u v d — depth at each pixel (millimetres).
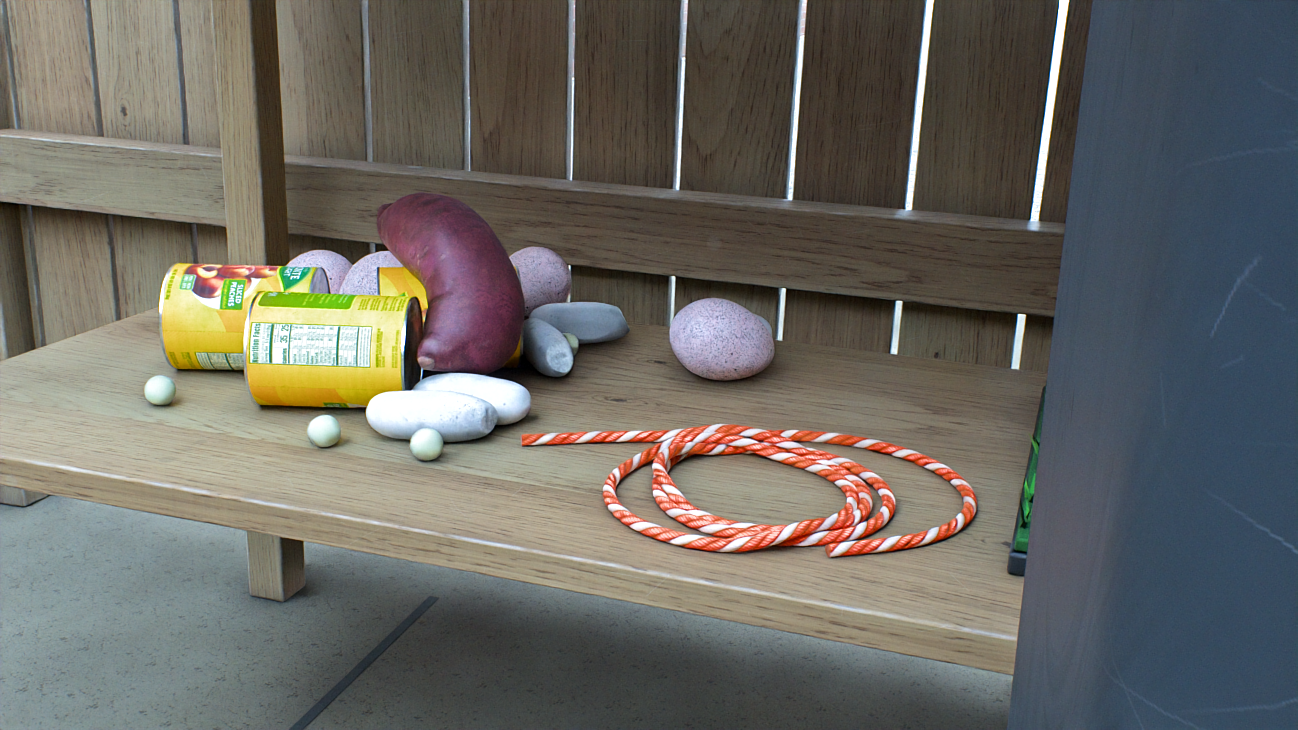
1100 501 94
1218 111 68
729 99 1091
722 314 895
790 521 690
